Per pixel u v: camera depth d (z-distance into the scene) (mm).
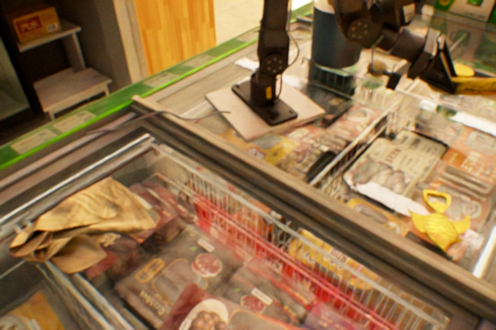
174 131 828
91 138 836
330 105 1250
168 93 944
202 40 2466
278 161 1047
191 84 982
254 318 503
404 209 1118
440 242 593
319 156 1204
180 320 506
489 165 960
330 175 1225
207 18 2420
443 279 559
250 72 1151
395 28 778
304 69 1404
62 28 2076
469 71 914
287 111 847
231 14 3590
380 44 804
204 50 2518
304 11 1373
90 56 2304
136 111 895
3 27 1498
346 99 1413
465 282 536
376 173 1003
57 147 801
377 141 1030
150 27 2119
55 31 2030
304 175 1224
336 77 1336
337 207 640
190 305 519
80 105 2410
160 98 925
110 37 2038
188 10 2275
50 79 2242
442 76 793
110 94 2393
